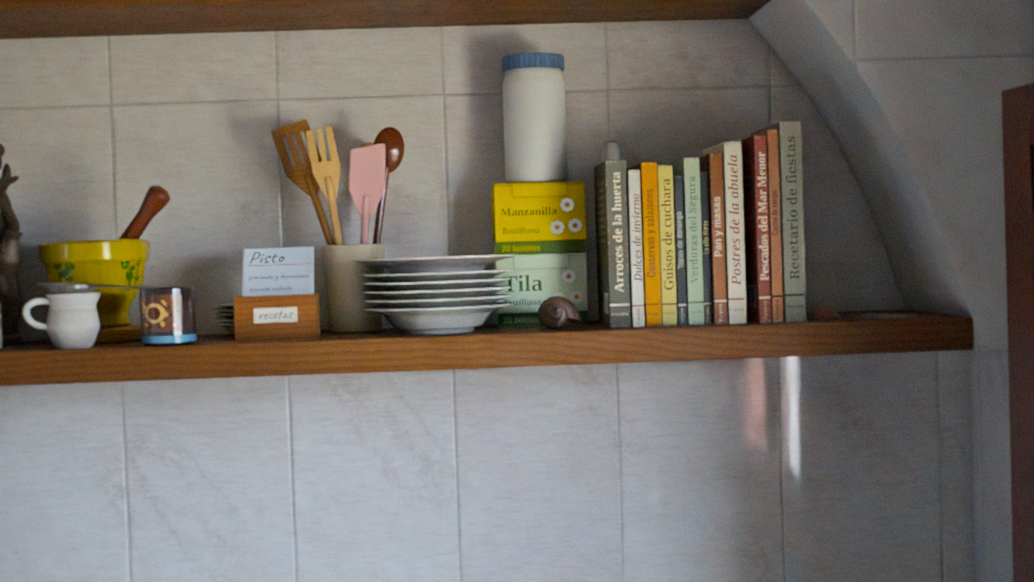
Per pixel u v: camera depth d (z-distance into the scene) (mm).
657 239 2044
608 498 2279
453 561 2270
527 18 2196
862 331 1993
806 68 2188
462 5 2061
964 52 1994
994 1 1994
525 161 2154
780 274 2043
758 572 2293
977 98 1996
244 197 2240
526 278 2158
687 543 2286
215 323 2179
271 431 2251
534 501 2273
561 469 2274
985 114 1997
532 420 2270
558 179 2165
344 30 2241
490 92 2254
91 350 1947
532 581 2276
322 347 1961
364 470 2260
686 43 2266
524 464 2271
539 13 2153
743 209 2129
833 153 2281
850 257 2287
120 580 2246
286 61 2238
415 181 2252
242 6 2006
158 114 2231
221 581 2253
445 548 2269
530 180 2154
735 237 2044
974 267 2002
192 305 1983
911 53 1990
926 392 2298
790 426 2289
